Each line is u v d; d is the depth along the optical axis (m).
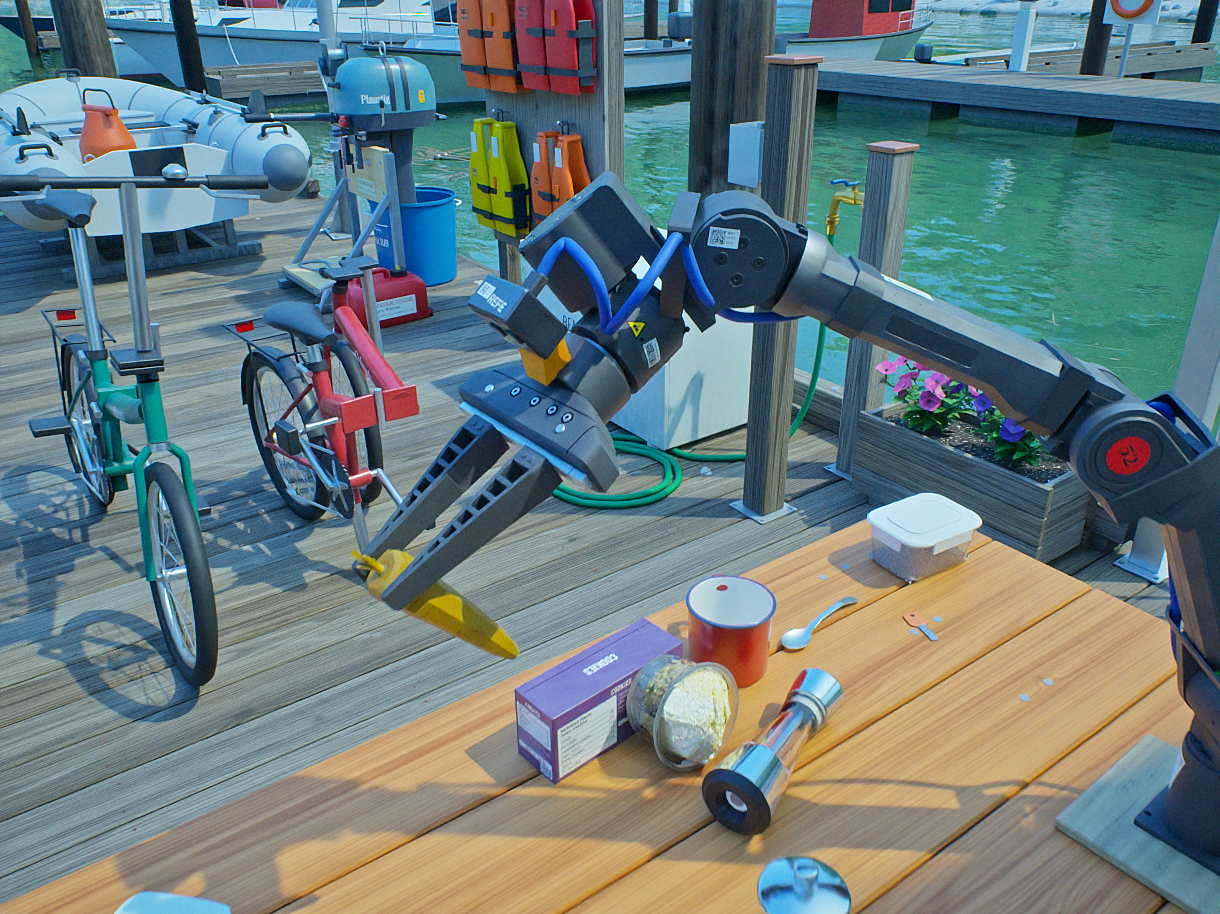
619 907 0.743
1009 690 0.964
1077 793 0.842
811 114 2.343
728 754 0.889
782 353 2.586
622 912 0.739
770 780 0.790
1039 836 0.800
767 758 0.806
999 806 0.838
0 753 1.966
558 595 2.465
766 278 0.573
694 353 3.057
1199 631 0.690
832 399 3.267
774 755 0.813
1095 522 2.594
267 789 0.856
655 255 0.583
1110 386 0.605
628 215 0.573
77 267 2.470
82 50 6.659
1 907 0.749
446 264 4.955
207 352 4.102
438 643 2.287
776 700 0.955
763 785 0.781
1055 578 1.143
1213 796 0.743
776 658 1.014
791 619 1.075
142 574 2.558
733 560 2.604
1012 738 0.904
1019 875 0.766
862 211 2.738
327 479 2.396
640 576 2.526
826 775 0.864
